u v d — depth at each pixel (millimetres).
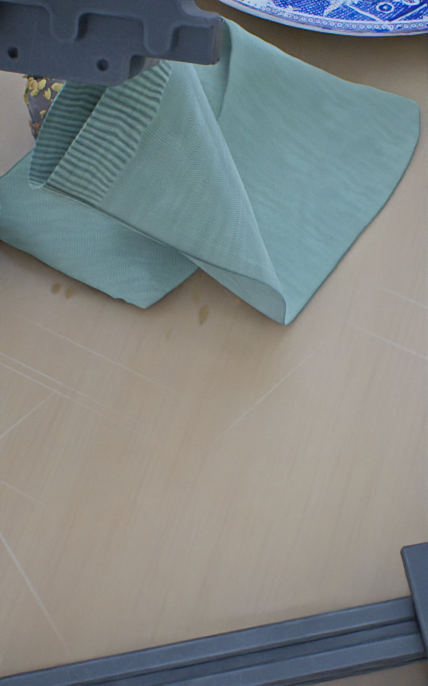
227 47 445
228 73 437
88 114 331
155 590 381
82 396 415
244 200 360
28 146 467
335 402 410
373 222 443
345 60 481
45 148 332
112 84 222
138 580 383
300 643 355
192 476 399
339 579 380
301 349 420
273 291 394
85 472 401
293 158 453
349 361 417
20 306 433
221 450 403
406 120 458
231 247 352
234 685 346
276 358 418
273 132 453
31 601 381
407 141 456
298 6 466
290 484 396
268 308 406
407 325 422
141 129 313
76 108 328
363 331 422
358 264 435
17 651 374
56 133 331
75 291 435
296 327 424
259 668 348
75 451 405
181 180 329
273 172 450
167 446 404
